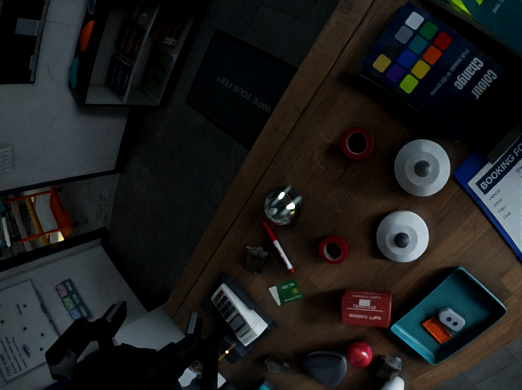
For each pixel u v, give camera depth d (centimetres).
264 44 144.3
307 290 59.3
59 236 474.7
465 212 37.4
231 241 69.2
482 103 30.5
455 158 36.8
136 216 263.2
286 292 62.8
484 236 35.9
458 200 37.8
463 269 37.1
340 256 51.4
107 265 299.6
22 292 213.7
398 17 34.2
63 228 359.1
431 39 32.4
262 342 71.8
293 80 50.1
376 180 45.7
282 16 133.3
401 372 49.2
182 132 198.2
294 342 65.1
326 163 50.5
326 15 119.9
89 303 251.7
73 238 278.4
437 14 32.0
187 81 184.4
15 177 165.6
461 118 33.1
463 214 37.6
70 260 275.6
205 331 86.4
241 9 146.1
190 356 20.8
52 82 144.8
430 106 35.5
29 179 178.0
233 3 147.9
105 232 310.8
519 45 24.2
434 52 32.7
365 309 47.3
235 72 159.5
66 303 235.8
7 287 206.3
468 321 39.0
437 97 34.5
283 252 60.0
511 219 32.3
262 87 151.7
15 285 213.7
